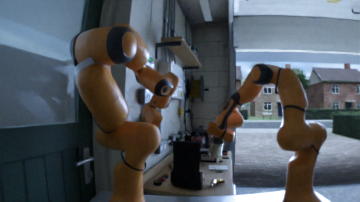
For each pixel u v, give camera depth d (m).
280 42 2.255
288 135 0.587
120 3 0.955
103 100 0.460
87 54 0.445
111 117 0.501
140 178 0.619
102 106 0.467
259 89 0.921
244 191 2.558
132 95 0.991
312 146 0.595
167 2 1.454
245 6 1.815
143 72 0.842
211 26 2.636
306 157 0.621
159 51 1.378
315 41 2.114
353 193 1.998
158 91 0.814
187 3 2.105
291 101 0.661
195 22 2.638
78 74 0.433
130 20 0.936
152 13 1.219
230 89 2.432
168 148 1.603
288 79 0.692
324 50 2.198
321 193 2.190
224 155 1.797
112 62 0.459
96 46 0.428
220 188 1.020
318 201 0.553
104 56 0.439
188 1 2.058
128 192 0.584
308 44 2.181
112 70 0.940
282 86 0.705
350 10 1.533
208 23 2.648
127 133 0.588
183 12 2.095
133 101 1.002
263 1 1.678
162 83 0.809
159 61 1.383
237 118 1.081
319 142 0.607
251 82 0.916
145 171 1.134
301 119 0.608
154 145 0.591
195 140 1.794
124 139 0.586
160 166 1.312
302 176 0.592
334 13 1.666
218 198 0.819
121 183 0.584
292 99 0.661
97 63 0.452
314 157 0.600
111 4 0.919
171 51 1.592
